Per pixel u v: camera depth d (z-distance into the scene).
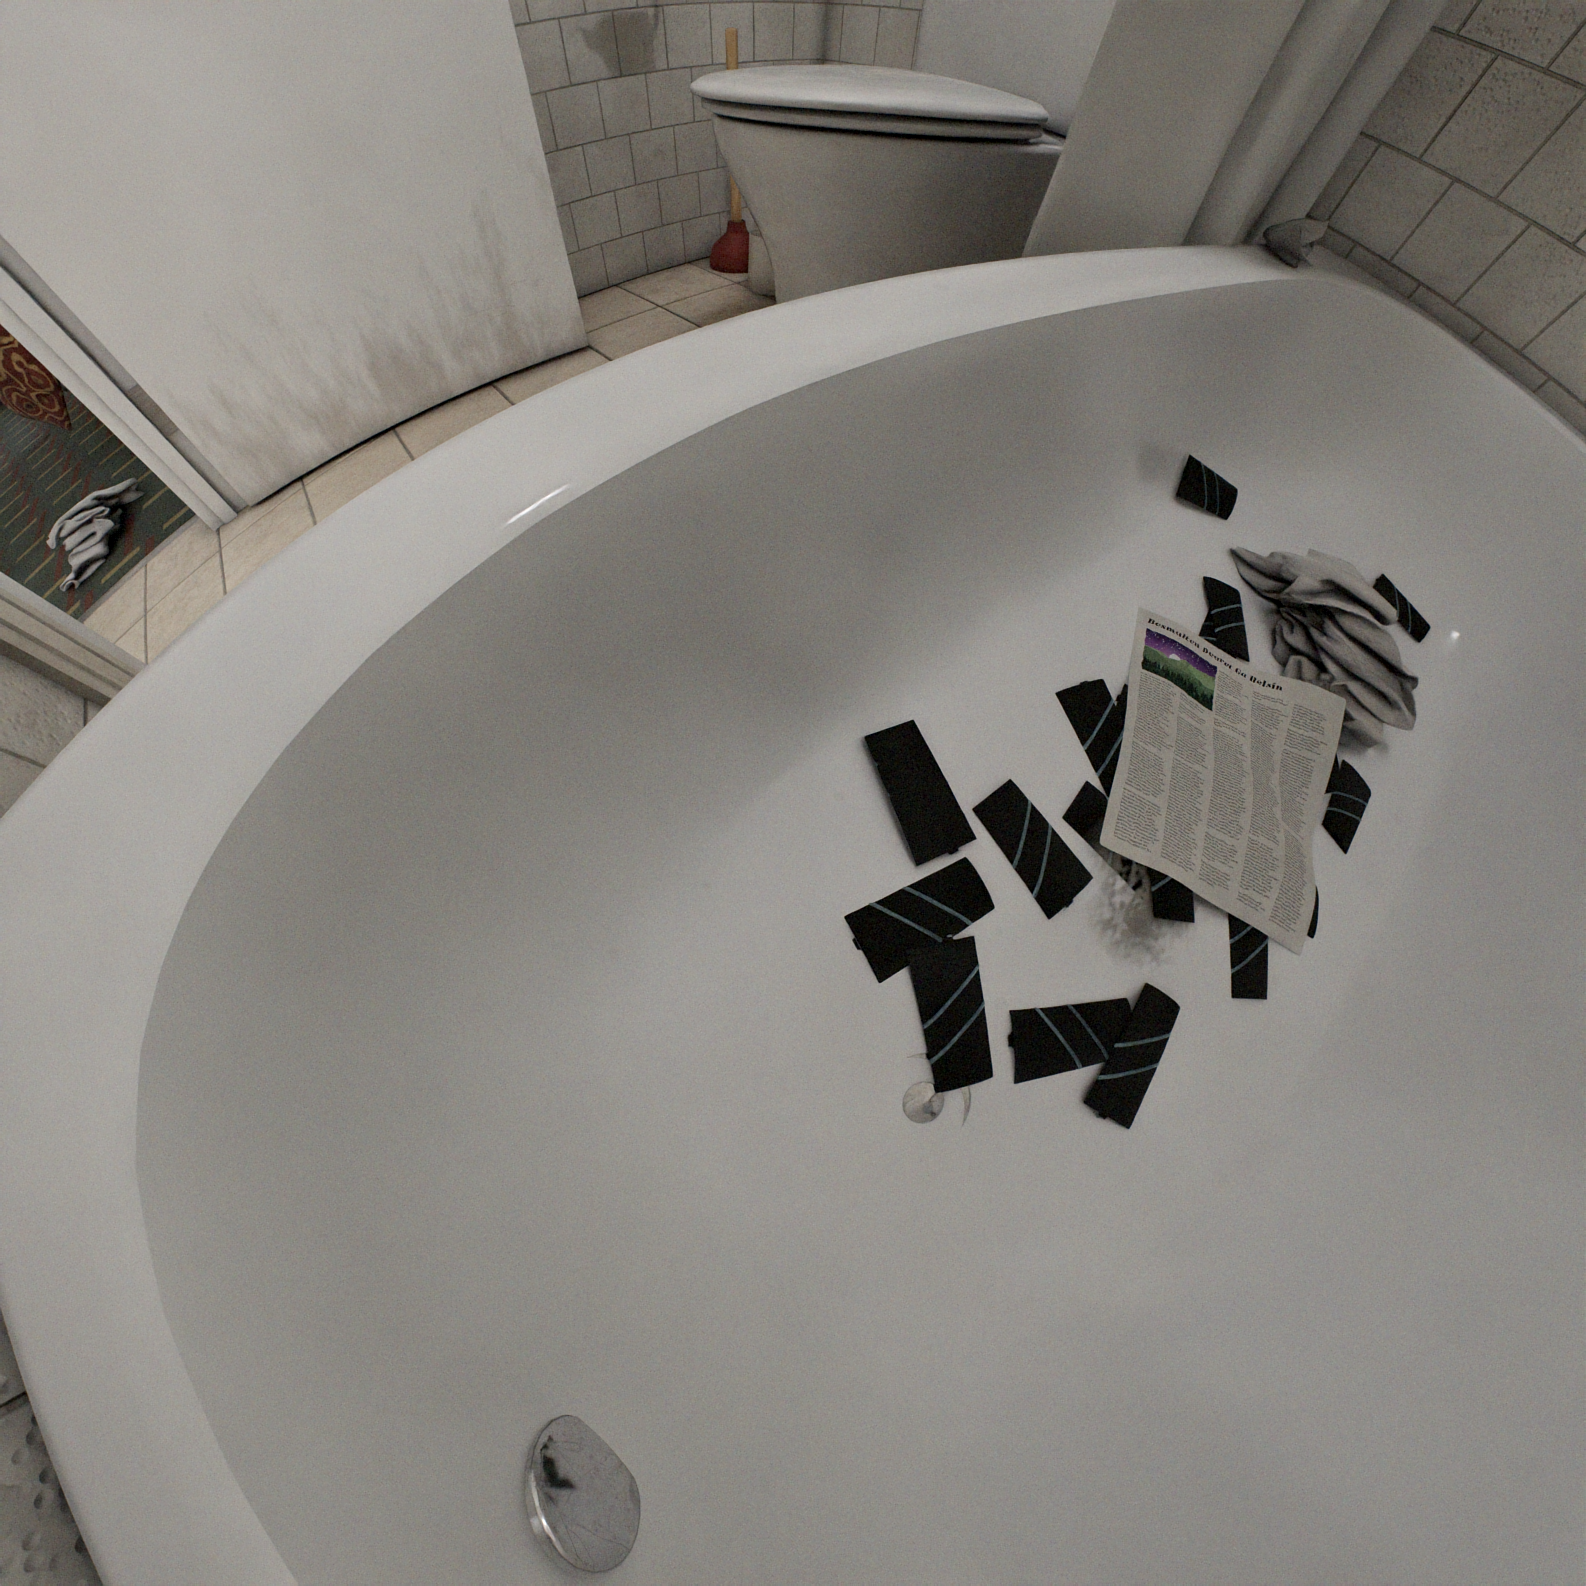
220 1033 0.136
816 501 0.249
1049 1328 0.282
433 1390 0.131
